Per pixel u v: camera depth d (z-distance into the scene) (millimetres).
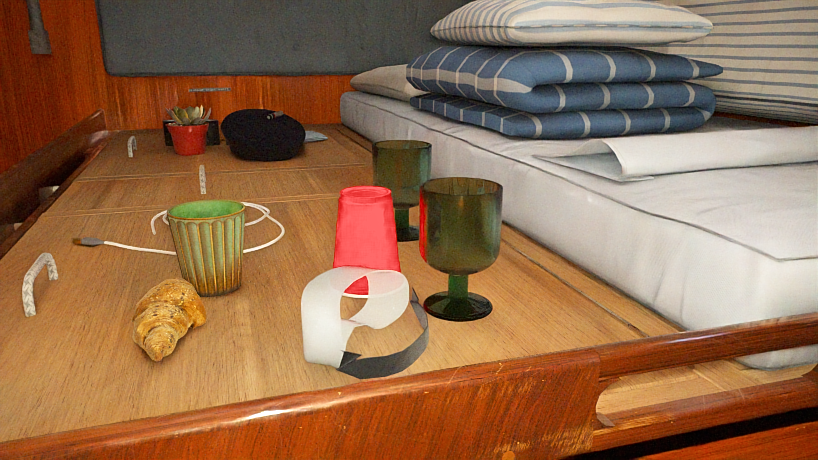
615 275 722
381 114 1658
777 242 543
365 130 1843
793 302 528
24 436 468
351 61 2165
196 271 703
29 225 993
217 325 647
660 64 1115
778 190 700
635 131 1134
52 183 1300
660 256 646
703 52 1262
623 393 526
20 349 598
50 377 549
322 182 1306
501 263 831
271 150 1500
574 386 447
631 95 1094
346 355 522
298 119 2206
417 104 1511
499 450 443
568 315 674
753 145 832
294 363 571
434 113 1463
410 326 646
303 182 1305
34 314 671
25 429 476
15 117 1946
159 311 587
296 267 813
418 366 567
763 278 530
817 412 536
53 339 617
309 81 2181
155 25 1949
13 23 1877
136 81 2018
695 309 605
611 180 785
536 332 634
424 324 627
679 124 1154
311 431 392
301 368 563
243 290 738
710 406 499
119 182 1295
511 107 1073
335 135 1955
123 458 359
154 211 1076
